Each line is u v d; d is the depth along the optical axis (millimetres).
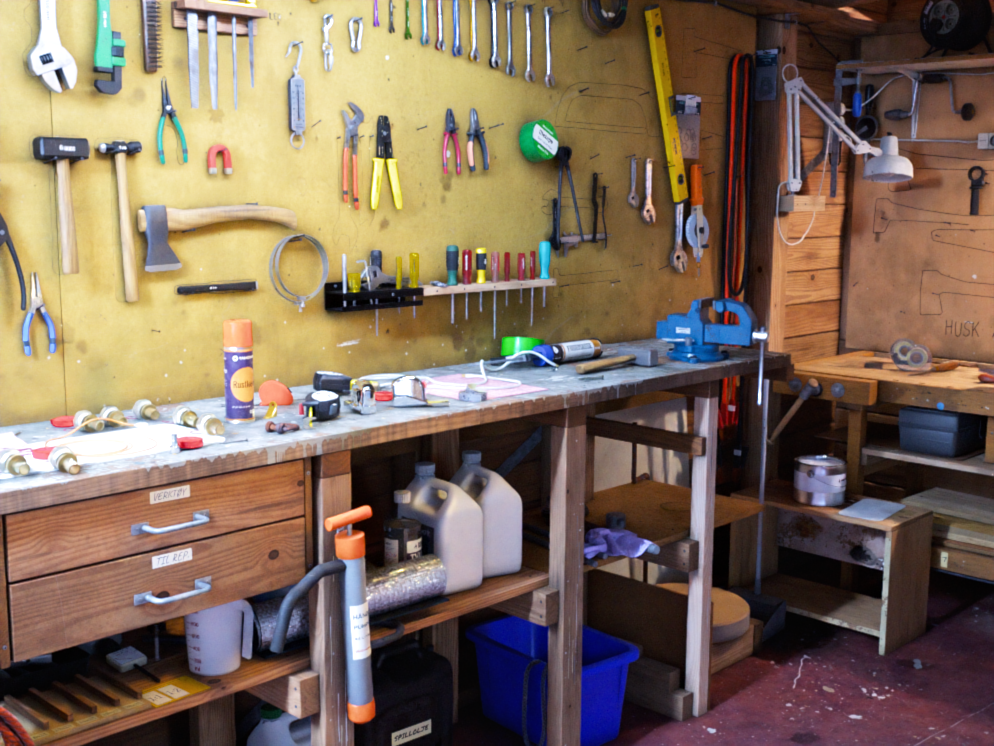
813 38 4443
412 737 2924
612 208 3547
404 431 2392
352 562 2269
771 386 4324
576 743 2920
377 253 2885
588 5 3341
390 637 2428
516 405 2620
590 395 2798
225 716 2704
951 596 4299
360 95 2833
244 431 2280
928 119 4473
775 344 4311
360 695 2332
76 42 2326
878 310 4692
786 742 3153
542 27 3247
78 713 2077
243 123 2613
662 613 3405
